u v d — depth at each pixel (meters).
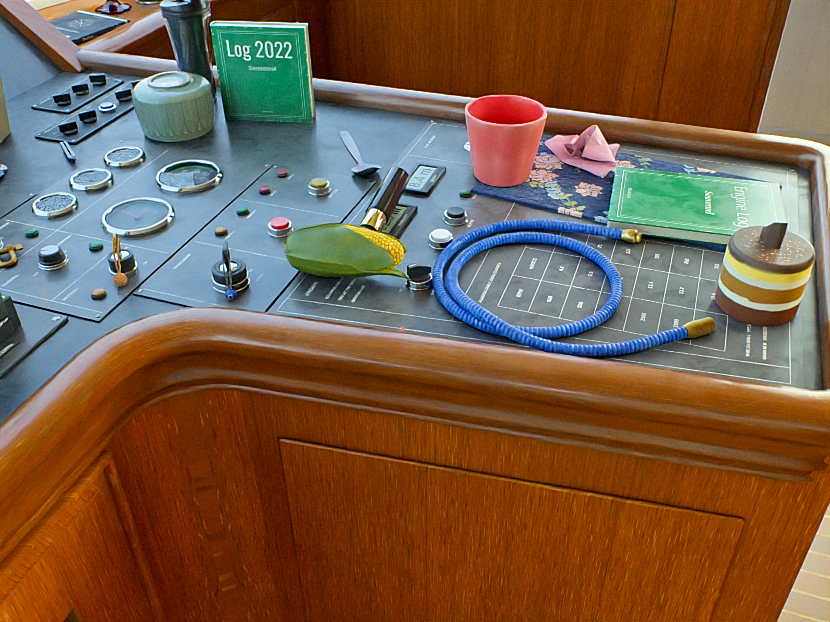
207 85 1.249
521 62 2.355
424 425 0.858
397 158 1.192
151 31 1.690
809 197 1.084
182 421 0.913
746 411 0.728
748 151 1.171
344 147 1.225
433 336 0.814
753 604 0.898
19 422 0.718
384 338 0.809
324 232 0.906
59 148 1.233
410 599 1.041
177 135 1.238
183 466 0.949
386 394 0.837
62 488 0.774
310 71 1.270
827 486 0.775
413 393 0.826
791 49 2.922
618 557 0.897
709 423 0.739
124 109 1.342
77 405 0.751
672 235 0.991
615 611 0.954
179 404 0.898
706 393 0.740
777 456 0.761
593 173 1.120
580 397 0.759
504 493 0.881
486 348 0.794
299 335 0.817
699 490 0.818
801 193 1.093
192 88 1.227
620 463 0.822
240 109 1.301
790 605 1.617
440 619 1.051
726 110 2.233
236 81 1.273
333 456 0.913
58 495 0.771
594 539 0.889
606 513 0.861
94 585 0.851
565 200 1.072
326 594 1.081
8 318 0.844
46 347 0.845
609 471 0.832
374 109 1.340
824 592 1.640
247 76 1.266
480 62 2.398
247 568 1.090
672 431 0.772
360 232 0.902
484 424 0.832
